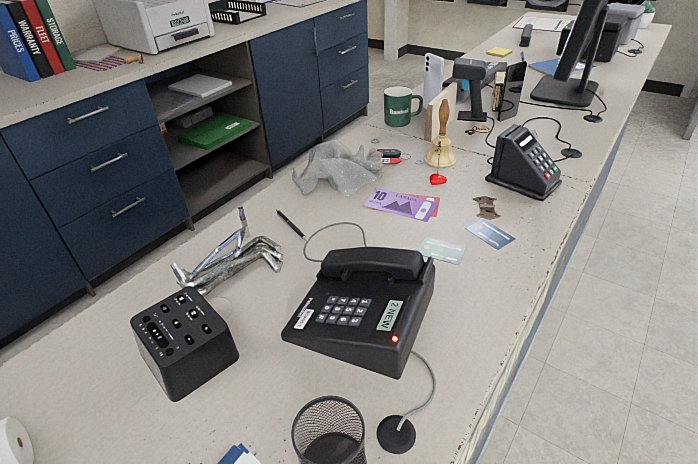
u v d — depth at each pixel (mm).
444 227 911
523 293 758
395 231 907
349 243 883
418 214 947
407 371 648
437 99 1169
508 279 786
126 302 782
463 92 1402
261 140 2743
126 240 2147
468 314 727
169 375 593
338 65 3060
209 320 644
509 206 958
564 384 1653
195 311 657
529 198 979
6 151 1616
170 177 2235
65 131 1758
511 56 1744
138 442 582
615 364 1711
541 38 1915
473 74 1214
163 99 2317
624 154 2959
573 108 1324
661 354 1737
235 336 712
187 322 643
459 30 4417
